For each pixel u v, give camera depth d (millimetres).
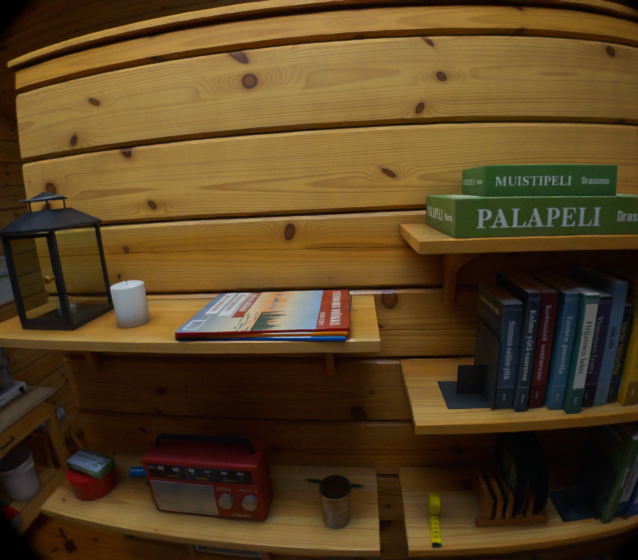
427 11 615
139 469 831
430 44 629
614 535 877
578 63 611
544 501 611
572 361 536
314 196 714
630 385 536
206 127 697
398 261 732
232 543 663
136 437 900
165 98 689
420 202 701
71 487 750
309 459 869
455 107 653
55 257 586
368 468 855
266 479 739
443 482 793
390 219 713
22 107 712
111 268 788
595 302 501
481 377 623
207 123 695
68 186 749
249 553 964
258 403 841
